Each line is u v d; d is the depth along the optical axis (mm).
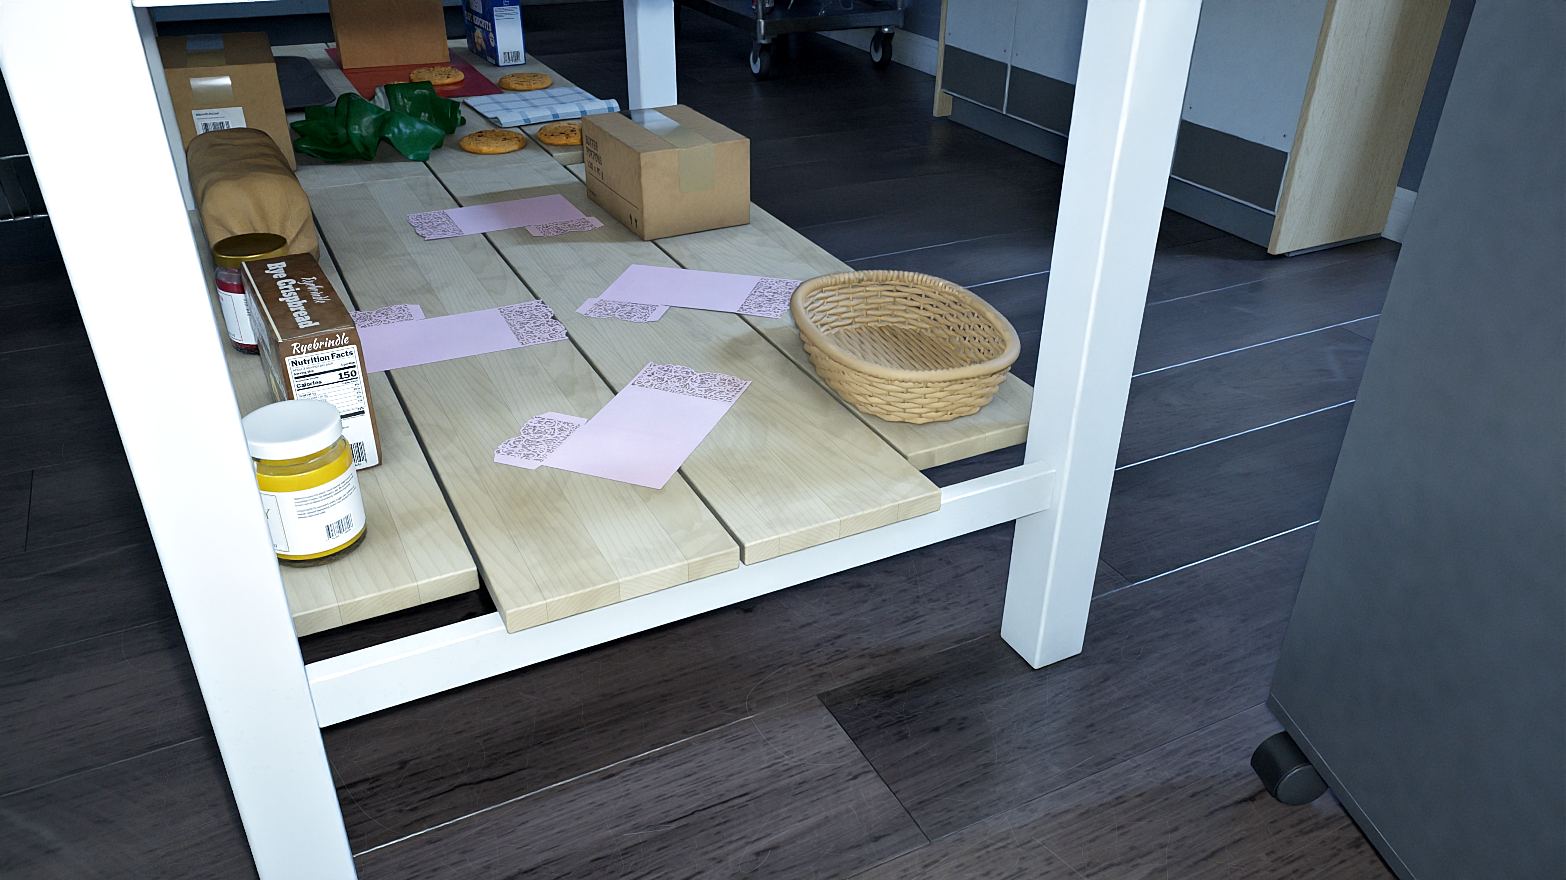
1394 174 2103
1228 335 1779
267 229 1230
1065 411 966
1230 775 984
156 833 915
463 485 919
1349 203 2082
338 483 806
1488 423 700
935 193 2382
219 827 921
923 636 1138
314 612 780
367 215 1482
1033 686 1077
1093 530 1037
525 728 1020
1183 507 1350
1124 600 1193
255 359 1112
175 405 618
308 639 1122
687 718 1033
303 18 3533
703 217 1438
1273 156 2011
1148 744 1014
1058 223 922
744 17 3193
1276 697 949
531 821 929
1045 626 1070
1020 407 1048
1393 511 790
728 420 1019
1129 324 935
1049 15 2441
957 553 1262
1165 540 1290
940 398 998
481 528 866
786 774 977
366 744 1001
